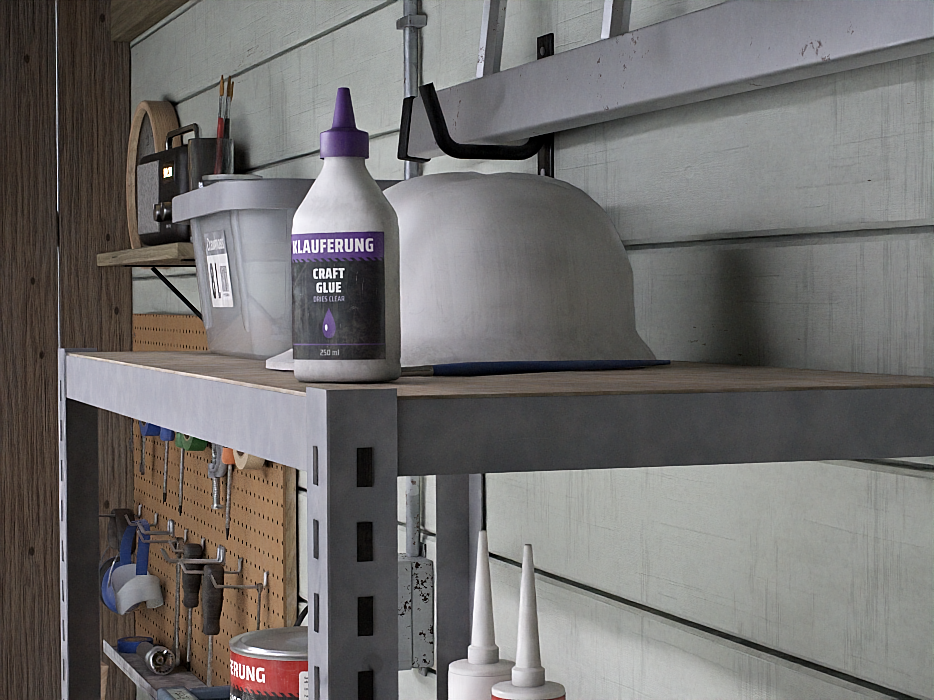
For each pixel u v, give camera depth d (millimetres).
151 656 3131
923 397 1087
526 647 1263
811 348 1338
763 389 1054
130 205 3526
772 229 1387
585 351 1302
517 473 1860
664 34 1400
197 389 1256
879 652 1261
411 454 981
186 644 3199
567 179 1736
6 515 3676
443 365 1202
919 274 1212
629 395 1023
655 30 1415
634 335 1365
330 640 966
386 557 975
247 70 2908
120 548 3470
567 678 1751
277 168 2700
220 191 1523
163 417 1363
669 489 1550
